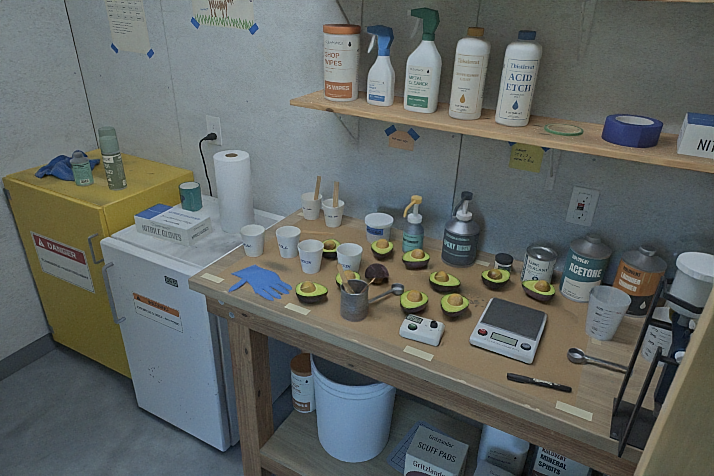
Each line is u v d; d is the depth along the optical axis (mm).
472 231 1513
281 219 1968
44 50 2128
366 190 1802
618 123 1174
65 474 1908
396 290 1409
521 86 1254
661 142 1212
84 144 2383
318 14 1620
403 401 1999
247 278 1468
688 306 833
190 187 2033
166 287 1695
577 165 1426
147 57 2055
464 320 1326
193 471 1928
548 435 1108
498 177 1549
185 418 1995
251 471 1869
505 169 1529
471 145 1549
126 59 2117
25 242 2185
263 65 1799
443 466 1470
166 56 2003
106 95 2268
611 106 1328
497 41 1396
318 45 1664
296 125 1835
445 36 1458
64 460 1961
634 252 1341
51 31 2135
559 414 1053
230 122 1982
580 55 1307
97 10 2083
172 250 1730
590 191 1433
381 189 1770
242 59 1833
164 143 2213
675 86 1246
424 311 1356
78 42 2215
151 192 2012
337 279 1416
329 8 1594
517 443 1640
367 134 1709
